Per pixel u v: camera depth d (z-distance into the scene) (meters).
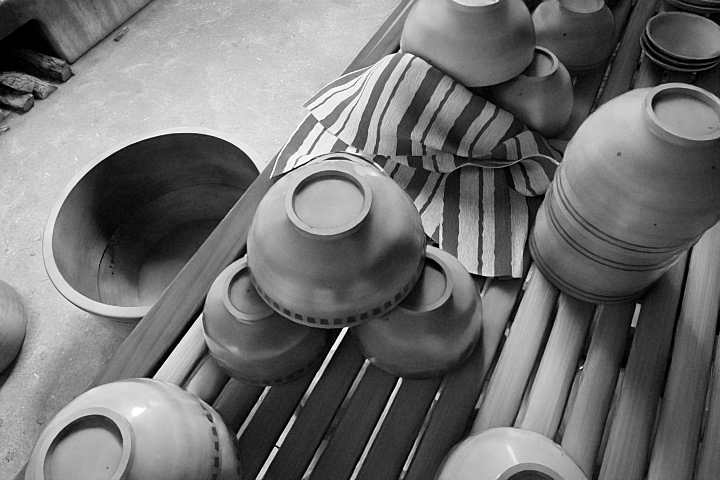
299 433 0.411
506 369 0.432
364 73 0.643
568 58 0.620
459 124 0.544
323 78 2.404
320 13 2.712
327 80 2.394
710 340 0.437
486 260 0.490
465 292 0.414
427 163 0.559
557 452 0.346
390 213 0.381
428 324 0.397
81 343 1.695
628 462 0.385
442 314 0.399
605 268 0.411
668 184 0.331
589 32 0.604
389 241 0.371
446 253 0.441
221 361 0.423
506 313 0.461
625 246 0.380
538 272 0.484
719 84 0.619
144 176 1.706
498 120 0.529
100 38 2.666
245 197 0.554
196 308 0.481
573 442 0.396
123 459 0.285
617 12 0.710
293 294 0.370
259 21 2.700
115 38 2.657
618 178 0.348
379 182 0.398
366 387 0.429
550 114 0.552
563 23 0.609
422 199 0.537
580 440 0.396
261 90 2.379
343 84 0.646
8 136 2.297
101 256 1.660
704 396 0.411
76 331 1.721
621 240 0.377
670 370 0.428
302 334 0.411
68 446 0.295
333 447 0.404
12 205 2.059
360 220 0.361
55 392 1.603
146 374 0.447
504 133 0.539
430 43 0.525
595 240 0.392
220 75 2.459
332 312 0.372
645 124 0.339
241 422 0.422
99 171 1.549
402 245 0.378
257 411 0.424
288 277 0.367
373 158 0.576
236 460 0.389
